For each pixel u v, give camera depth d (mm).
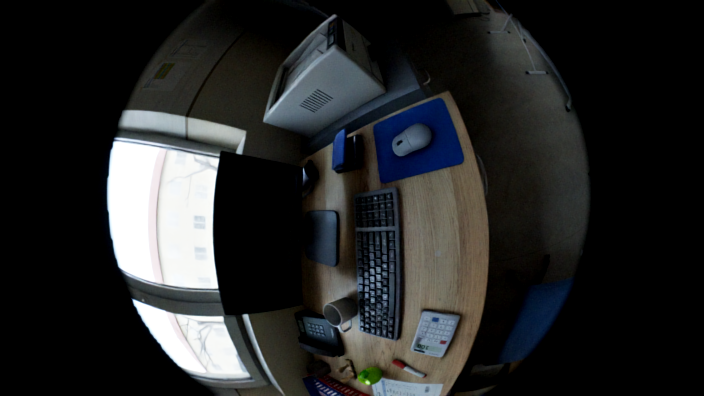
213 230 322
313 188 615
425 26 1054
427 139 353
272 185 455
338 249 532
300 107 537
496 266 669
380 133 475
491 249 718
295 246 486
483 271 253
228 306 301
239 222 376
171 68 224
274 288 415
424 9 1014
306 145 785
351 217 518
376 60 516
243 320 543
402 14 1256
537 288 223
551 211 422
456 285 288
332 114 599
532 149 549
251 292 363
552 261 334
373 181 479
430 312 303
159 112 254
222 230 340
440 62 998
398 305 360
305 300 637
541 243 454
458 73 900
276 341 486
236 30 496
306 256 634
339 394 326
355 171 529
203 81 420
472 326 226
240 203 384
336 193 574
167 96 271
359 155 509
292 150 786
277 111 535
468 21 666
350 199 529
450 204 331
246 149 603
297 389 392
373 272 415
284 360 461
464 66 853
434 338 268
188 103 379
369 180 489
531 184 563
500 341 246
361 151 519
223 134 587
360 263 444
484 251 262
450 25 843
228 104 540
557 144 357
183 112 365
